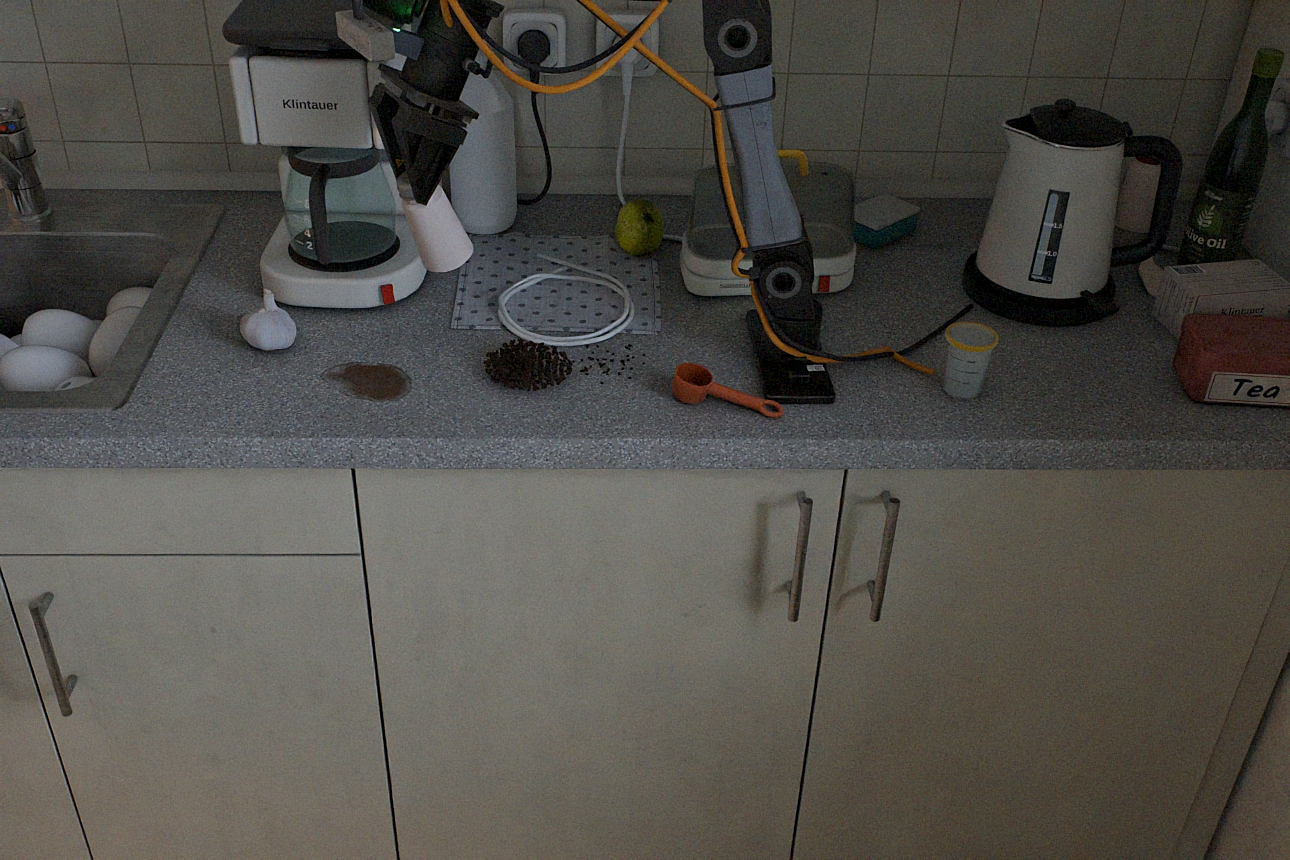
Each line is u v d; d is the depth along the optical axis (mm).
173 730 1616
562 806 1719
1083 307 1576
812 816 1747
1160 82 1793
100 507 1422
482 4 1277
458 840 1750
